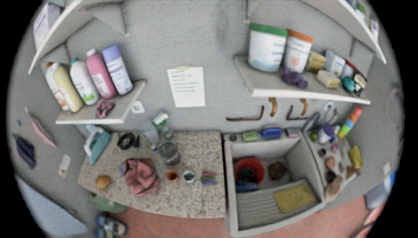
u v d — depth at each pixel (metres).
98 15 0.175
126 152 0.663
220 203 0.468
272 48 0.271
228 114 0.671
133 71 0.472
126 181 0.482
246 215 0.480
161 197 0.489
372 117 0.314
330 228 0.506
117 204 0.885
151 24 0.337
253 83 0.280
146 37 0.371
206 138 0.726
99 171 0.551
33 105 0.238
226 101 0.606
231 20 0.338
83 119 0.342
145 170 0.533
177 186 0.532
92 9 0.141
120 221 0.905
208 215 0.431
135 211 1.045
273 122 0.723
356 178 0.399
